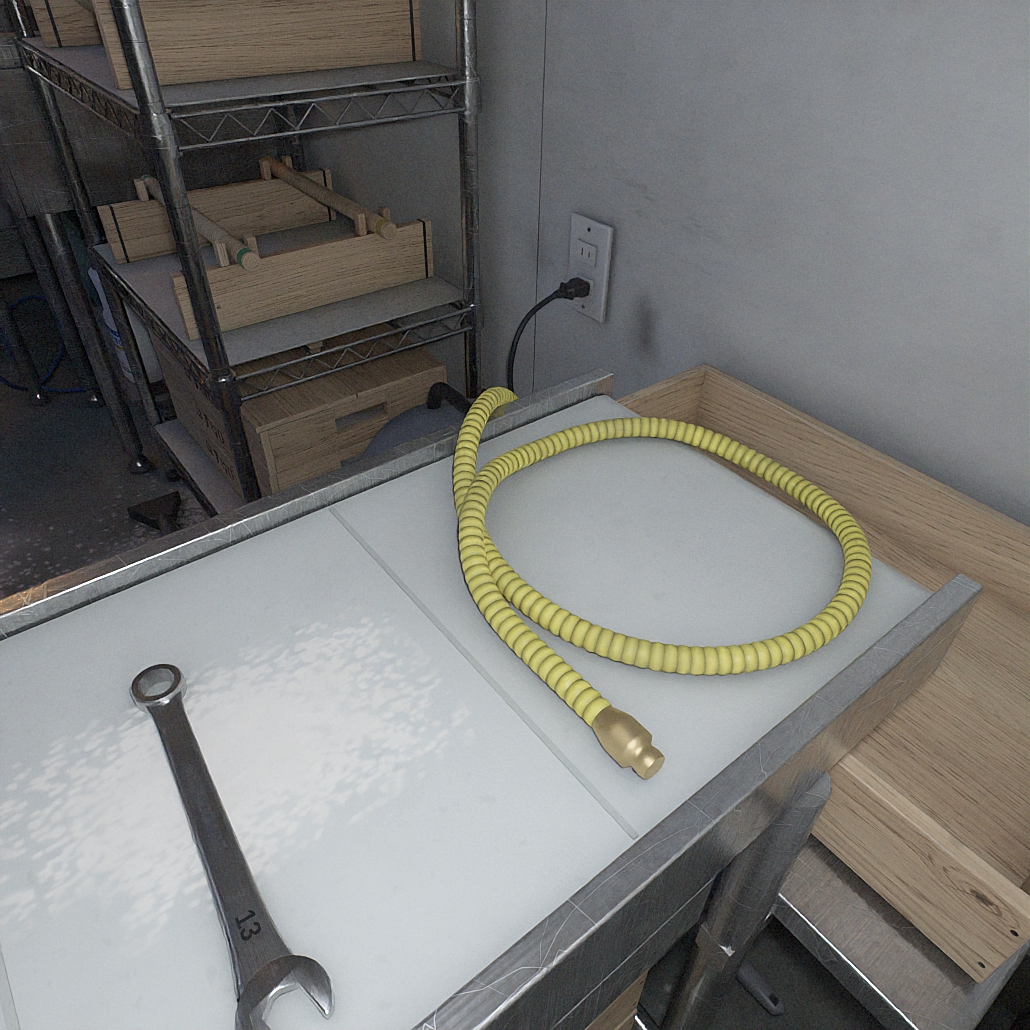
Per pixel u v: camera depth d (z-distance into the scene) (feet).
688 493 1.508
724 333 2.702
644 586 1.301
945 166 1.934
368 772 1.015
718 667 1.130
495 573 1.262
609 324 3.162
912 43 1.887
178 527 4.765
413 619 1.230
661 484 1.529
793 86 2.165
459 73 3.099
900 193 2.046
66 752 1.027
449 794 0.993
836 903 1.537
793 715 1.055
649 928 0.997
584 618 1.240
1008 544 2.073
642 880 0.873
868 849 1.499
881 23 1.925
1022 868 1.546
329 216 4.574
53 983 0.812
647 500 1.487
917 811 1.397
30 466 5.349
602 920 0.839
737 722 1.090
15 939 0.845
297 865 0.916
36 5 3.270
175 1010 0.795
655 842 0.908
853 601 1.223
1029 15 1.685
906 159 2.002
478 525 1.295
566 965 0.830
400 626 1.218
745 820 1.026
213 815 0.939
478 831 0.955
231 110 2.603
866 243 2.172
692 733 1.074
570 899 0.855
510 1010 0.782
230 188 4.145
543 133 3.039
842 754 1.235
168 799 0.976
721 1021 2.800
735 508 1.474
